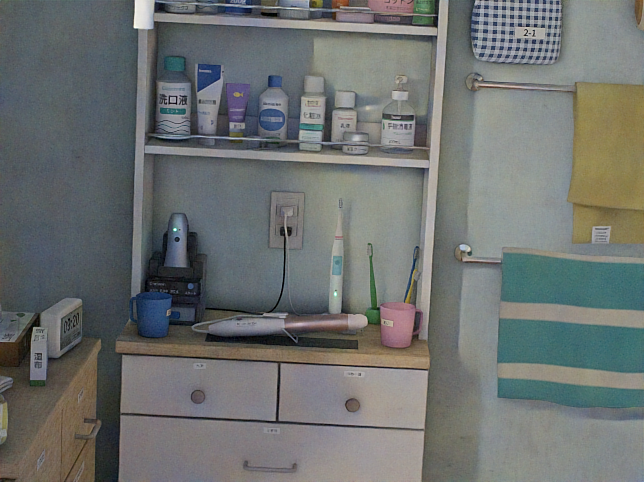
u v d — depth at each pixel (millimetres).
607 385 3435
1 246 3534
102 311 3557
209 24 3435
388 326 3273
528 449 3598
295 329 3270
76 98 3470
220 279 3538
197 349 3226
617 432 3587
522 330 3424
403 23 3326
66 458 2888
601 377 3433
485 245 3514
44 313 3010
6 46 3452
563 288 3407
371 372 3240
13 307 3559
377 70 3447
